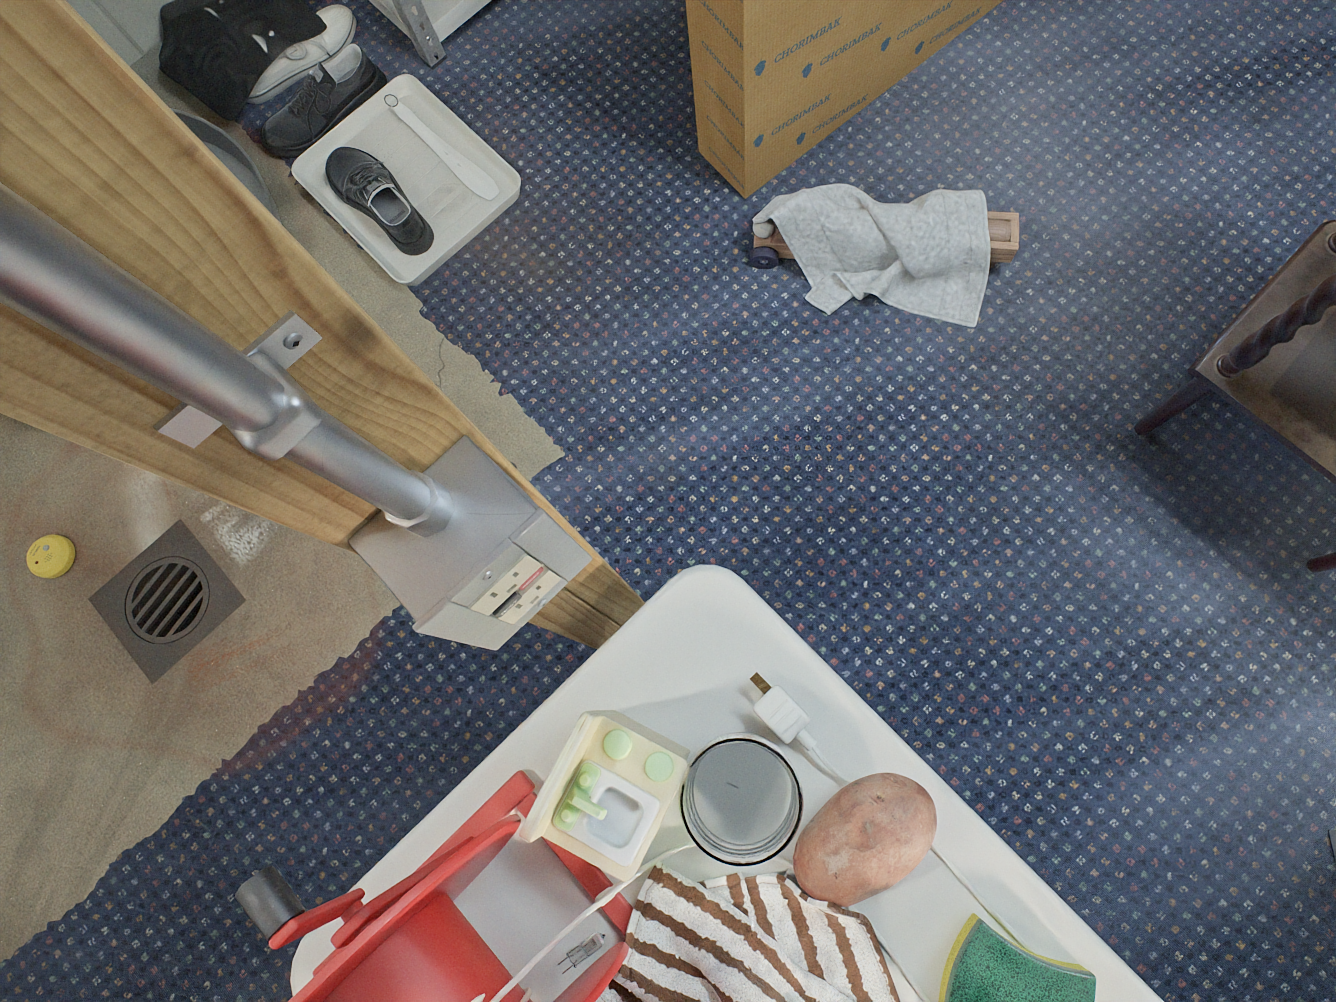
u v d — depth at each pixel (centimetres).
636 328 154.3
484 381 154.1
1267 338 106.8
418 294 158.9
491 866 63.8
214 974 131.9
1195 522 139.2
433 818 65.0
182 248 20.1
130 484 153.7
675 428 149.1
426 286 159.2
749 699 65.6
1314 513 138.3
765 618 67.0
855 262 149.3
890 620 138.5
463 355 155.7
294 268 23.1
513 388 153.0
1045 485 142.3
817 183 159.2
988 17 165.7
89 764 141.7
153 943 133.6
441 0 166.0
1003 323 149.9
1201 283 149.3
